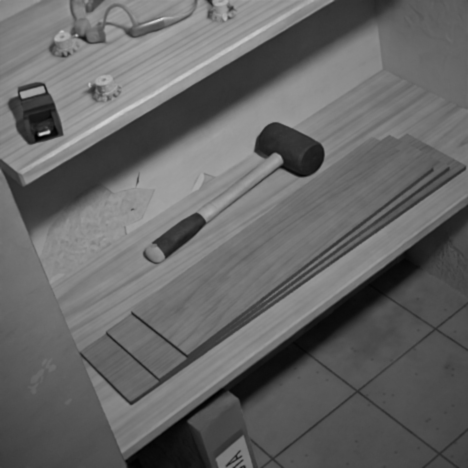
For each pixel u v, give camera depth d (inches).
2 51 51.99
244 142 69.03
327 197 64.02
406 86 72.50
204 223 64.58
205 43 49.54
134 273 63.32
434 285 83.53
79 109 47.25
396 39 71.43
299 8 50.62
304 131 70.69
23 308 43.59
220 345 58.03
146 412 55.46
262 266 60.60
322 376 78.70
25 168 44.75
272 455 74.30
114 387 56.83
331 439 74.47
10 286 42.67
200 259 63.28
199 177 67.81
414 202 63.45
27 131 45.73
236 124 67.87
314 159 66.57
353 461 72.85
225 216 65.74
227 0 50.44
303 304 59.26
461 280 81.44
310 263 60.40
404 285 84.04
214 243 64.10
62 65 50.16
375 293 83.92
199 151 66.86
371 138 67.45
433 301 82.32
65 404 47.51
